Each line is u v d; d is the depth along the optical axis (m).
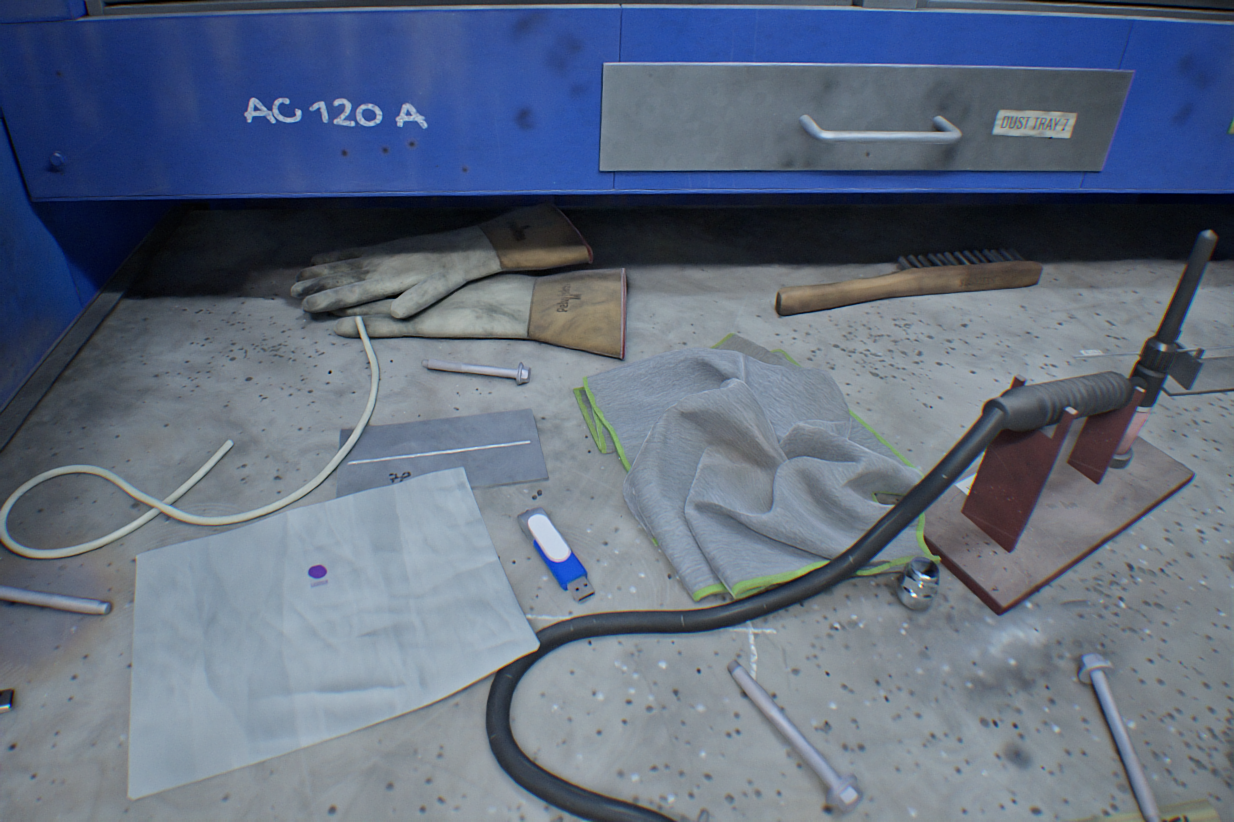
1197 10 0.583
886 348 0.682
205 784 0.366
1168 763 0.361
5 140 0.605
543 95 0.593
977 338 0.693
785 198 1.164
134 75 0.580
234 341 0.694
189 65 0.577
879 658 0.426
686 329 0.710
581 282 0.738
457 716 0.401
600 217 0.904
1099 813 0.344
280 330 0.710
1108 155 0.622
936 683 0.411
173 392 0.632
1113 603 0.448
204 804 0.357
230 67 0.578
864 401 0.620
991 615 0.446
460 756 0.382
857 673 0.418
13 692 0.397
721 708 0.403
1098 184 0.635
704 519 0.489
